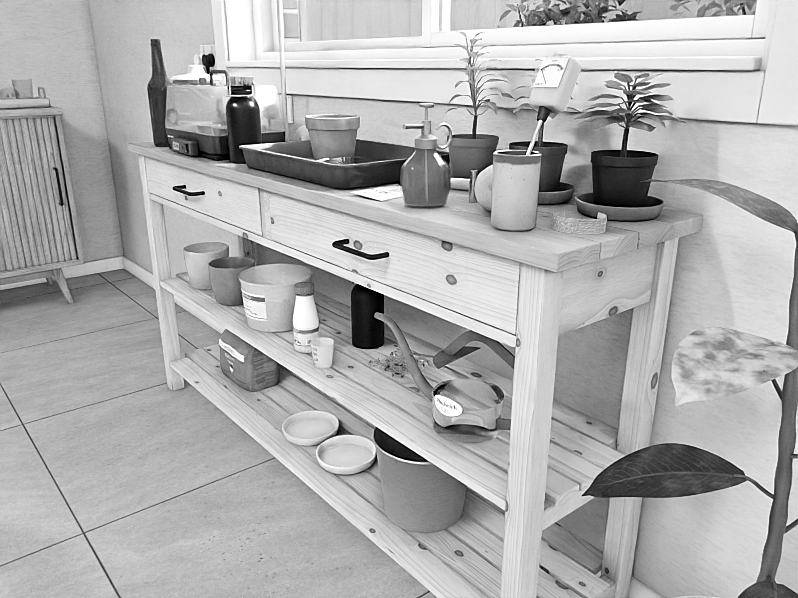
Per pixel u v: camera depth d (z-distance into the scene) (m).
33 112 2.538
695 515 1.113
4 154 2.529
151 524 1.479
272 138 1.590
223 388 1.881
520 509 0.945
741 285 0.973
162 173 1.763
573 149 1.148
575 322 0.911
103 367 2.246
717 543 1.092
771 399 0.974
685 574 1.152
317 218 1.209
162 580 1.318
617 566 1.188
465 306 0.950
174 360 2.058
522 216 0.872
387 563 1.364
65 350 2.379
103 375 2.188
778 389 0.738
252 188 1.382
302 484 1.620
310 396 1.836
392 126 1.511
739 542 1.061
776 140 0.896
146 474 1.659
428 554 1.244
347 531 1.457
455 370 1.390
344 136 1.378
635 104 1.030
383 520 1.336
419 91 1.400
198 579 1.321
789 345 0.703
